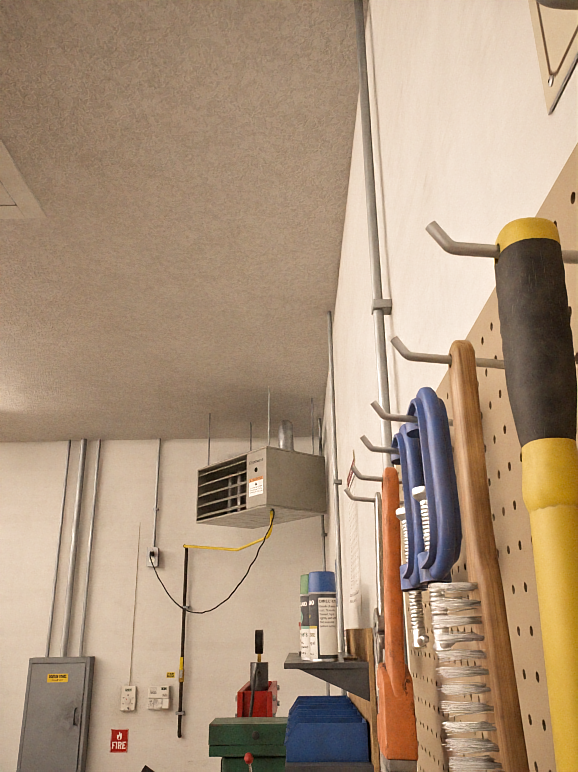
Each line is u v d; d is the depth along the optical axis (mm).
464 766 334
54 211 2075
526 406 267
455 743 343
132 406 3871
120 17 1427
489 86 560
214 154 1835
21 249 2278
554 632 240
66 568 4264
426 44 815
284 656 4061
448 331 723
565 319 274
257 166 1884
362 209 1587
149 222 2135
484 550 370
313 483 3544
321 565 4238
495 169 547
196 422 4183
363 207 1564
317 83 1603
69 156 1837
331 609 1569
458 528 475
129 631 4128
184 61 1537
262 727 2458
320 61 1541
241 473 3525
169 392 3653
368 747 1546
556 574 244
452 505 472
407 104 953
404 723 641
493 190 553
